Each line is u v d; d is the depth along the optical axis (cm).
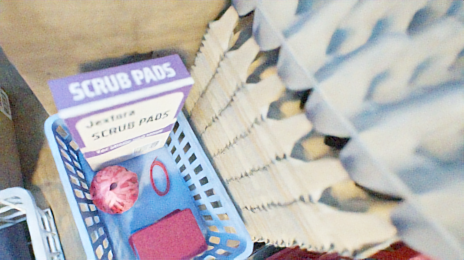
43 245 20.7
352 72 14.6
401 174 14.2
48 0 17.5
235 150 26.6
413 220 13.3
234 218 26.8
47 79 24.6
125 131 25.1
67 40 21.1
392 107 13.9
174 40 27.0
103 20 20.7
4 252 24.2
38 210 25.2
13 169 30.4
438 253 13.1
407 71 16.3
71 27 20.1
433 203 13.3
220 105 27.0
